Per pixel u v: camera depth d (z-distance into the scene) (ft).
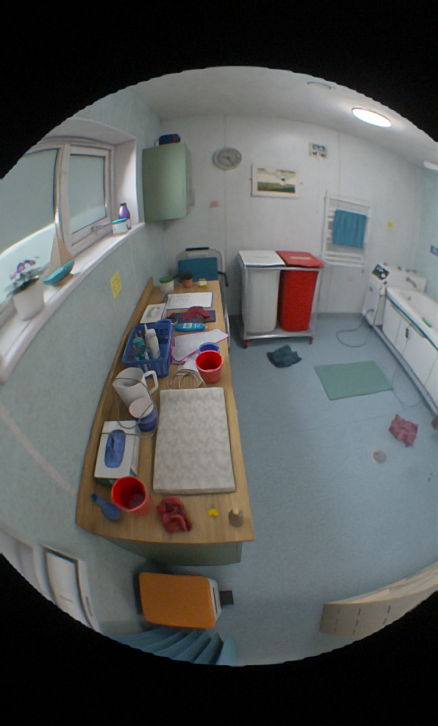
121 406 3.134
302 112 3.973
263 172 6.564
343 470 5.435
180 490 2.264
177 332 4.412
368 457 5.632
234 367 8.265
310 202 7.368
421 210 7.128
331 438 6.168
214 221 7.648
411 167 5.681
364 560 3.571
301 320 8.706
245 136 5.595
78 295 2.375
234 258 8.599
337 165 6.310
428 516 3.951
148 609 1.781
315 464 5.627
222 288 8.972
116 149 3.232
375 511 4.479
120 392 2.803
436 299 8.007
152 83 1.354
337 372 8.036
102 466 2.229
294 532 4.373
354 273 9.271
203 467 2.463
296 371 8.113
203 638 1.615
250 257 7.556
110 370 3.267
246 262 7.157
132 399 2.852
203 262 8.157
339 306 10.234
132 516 2.044
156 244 6.528
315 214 7.673
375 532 4.063
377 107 1.563
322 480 5.287
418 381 7.208
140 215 4.650
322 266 7.295
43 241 2.130
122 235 3.690
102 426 2.709
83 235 3.182
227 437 2.768
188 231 7.769
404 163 5.639
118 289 3.705
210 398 3.150
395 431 5.903
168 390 3.173
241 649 1.959
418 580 1.576
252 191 6.992
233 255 8.523
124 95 1.365
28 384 1.469
